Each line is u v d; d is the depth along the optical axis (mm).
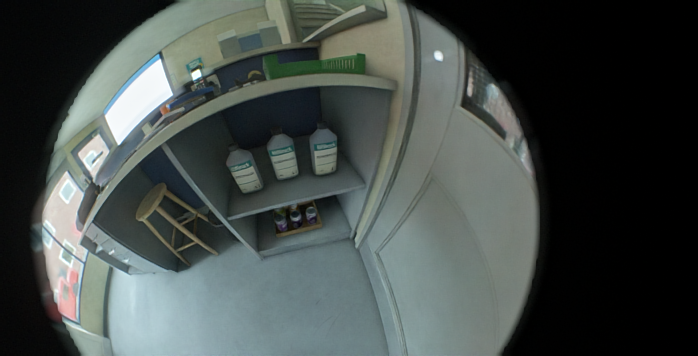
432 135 187
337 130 650
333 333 638
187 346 640
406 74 143
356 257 861
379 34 105
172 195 766
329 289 787
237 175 551
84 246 420
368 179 521
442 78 73
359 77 197
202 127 452
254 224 956
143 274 1047
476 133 73
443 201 223
